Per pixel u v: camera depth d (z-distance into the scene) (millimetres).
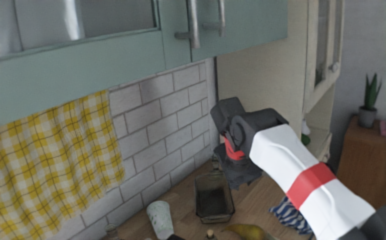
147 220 845
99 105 608
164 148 924
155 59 368
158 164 916
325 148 1395
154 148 884
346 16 1575
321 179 293
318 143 1362
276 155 341
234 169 532
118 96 725
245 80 988
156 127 872
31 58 235
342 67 1724
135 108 786
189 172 1076
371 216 254
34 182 502
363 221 255
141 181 865
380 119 1660
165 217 772
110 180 684
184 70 924
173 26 381
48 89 256
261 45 890
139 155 835
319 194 281
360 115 1564
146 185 888
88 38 284
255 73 948
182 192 975
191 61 435
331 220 256
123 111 751
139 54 344
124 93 739
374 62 1562
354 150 1491
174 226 811
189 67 944
